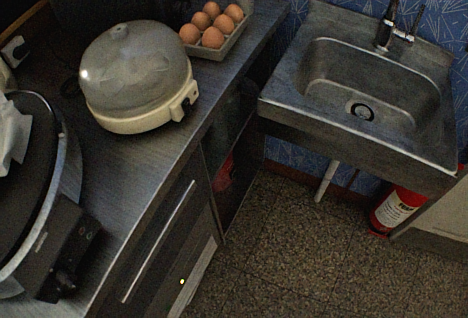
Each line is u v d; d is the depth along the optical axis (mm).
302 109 481
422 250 1148
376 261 1153
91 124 469
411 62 554
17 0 579
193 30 508
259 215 1313
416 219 960
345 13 597
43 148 332
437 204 827
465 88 566
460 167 660
